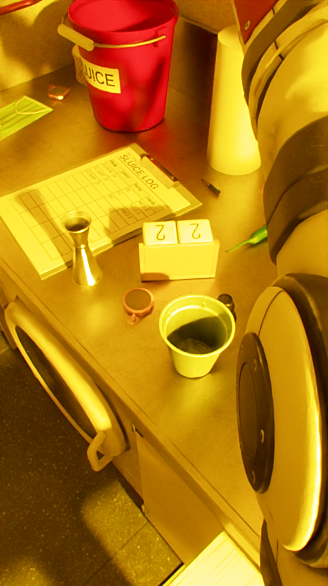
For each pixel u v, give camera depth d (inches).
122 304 27.11
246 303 27.15
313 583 4.30
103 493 53.93
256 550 19.17
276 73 5.26
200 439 22.08
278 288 4.49
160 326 22.05
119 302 27.20
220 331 23.53
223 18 34.92
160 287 27.91
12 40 40.79
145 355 24.96
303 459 3.53
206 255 26.69
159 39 31.63
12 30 40.27
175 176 34.58
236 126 31.47
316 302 3.88
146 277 27.86
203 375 24.09
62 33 32.64
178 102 41.13
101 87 35.15
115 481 54.77
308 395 3.54
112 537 51.05
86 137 37.75
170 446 21.55
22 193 33.09
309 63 4.86
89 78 35.45
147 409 23.03
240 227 31.15
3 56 41.09
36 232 30.61
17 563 49.50
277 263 5.66
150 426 22.16
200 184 33.99
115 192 33.15
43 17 41.46
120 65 33.12
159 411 22.96
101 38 31.50
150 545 50.56
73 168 35.00
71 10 34.01
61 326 25.77
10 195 32.96
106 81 34.46
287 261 5.20
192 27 36.97
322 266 4.41
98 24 36.89
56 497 53.65
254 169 34.83
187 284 28.06
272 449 3.93
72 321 26.36
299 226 4.81
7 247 30.00
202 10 36.00
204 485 20.47
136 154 36.00
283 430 3.76
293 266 4.96
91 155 36.22
